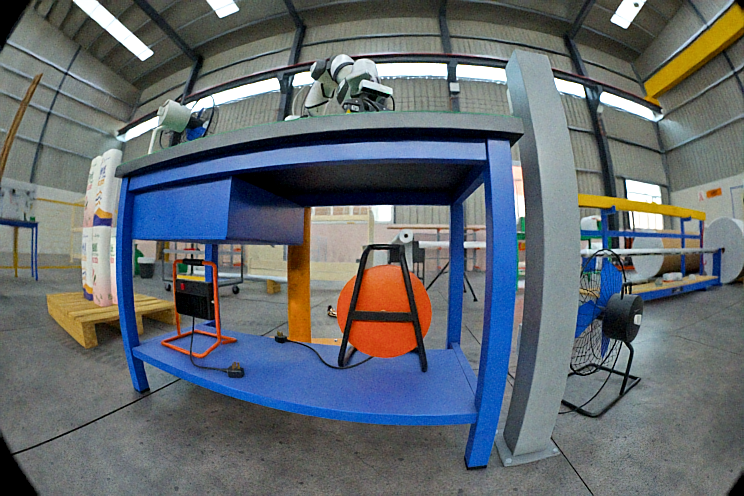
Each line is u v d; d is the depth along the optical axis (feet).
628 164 24.230
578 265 1.533
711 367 1.240
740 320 1.593
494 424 1.460
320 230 27.079
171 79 32.121
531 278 1.753
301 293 3.888
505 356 1.483
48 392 0.735
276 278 10.057
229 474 1.205
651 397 1.537
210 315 2.402
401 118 1.528
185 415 1.760
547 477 1.150
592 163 24.903
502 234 1.521
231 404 2.209
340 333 5.283
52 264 8.734
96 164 3.291
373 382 2.066
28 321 1.499
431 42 27.447
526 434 1.500
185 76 31.534
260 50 29.937
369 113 1.550
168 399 1.915
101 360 2.023
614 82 24.584
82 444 0.596
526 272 1.848
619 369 2.455
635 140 24.104
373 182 2.846
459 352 2.735
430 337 5.062
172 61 28.908
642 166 23.907
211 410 1.995
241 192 2.022
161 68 29.454
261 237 2.386
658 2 9.181
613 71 24.469
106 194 3.249
